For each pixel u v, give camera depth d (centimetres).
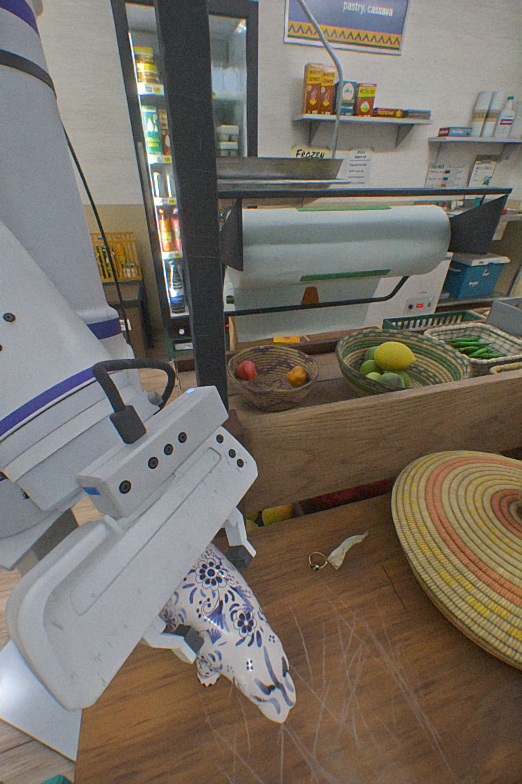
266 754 25.4
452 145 262.4
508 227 312.3
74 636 19.1
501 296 310.4
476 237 40.0
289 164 61.4
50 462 20.2
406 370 74.8
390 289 251.4
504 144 287.8
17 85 44.4
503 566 27.6
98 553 21.0
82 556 19.8
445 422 46.5
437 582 28.3
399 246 40.6
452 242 43.2
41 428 19.8
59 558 19.6
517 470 36.3
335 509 43.1
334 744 25.9
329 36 217.2
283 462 41.2
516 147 279.6
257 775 24.6
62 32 184.9
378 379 61.0
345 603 34.0
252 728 26.5
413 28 228.4
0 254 20.9
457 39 239.0
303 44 215.1
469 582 27.4
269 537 39.8
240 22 162.3
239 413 62.5
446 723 27.0
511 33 246.9
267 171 61.4
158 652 30.4
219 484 28.8
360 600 34.3
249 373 64.5
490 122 261.0
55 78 192.8
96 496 16.5
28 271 22.0
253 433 37.2
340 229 38.2
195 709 27.4
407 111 237.7
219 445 30.3
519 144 277.2
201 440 20.4
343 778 24.6
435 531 30.7
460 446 50.9
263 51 212.1
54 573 18.8
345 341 71.8
